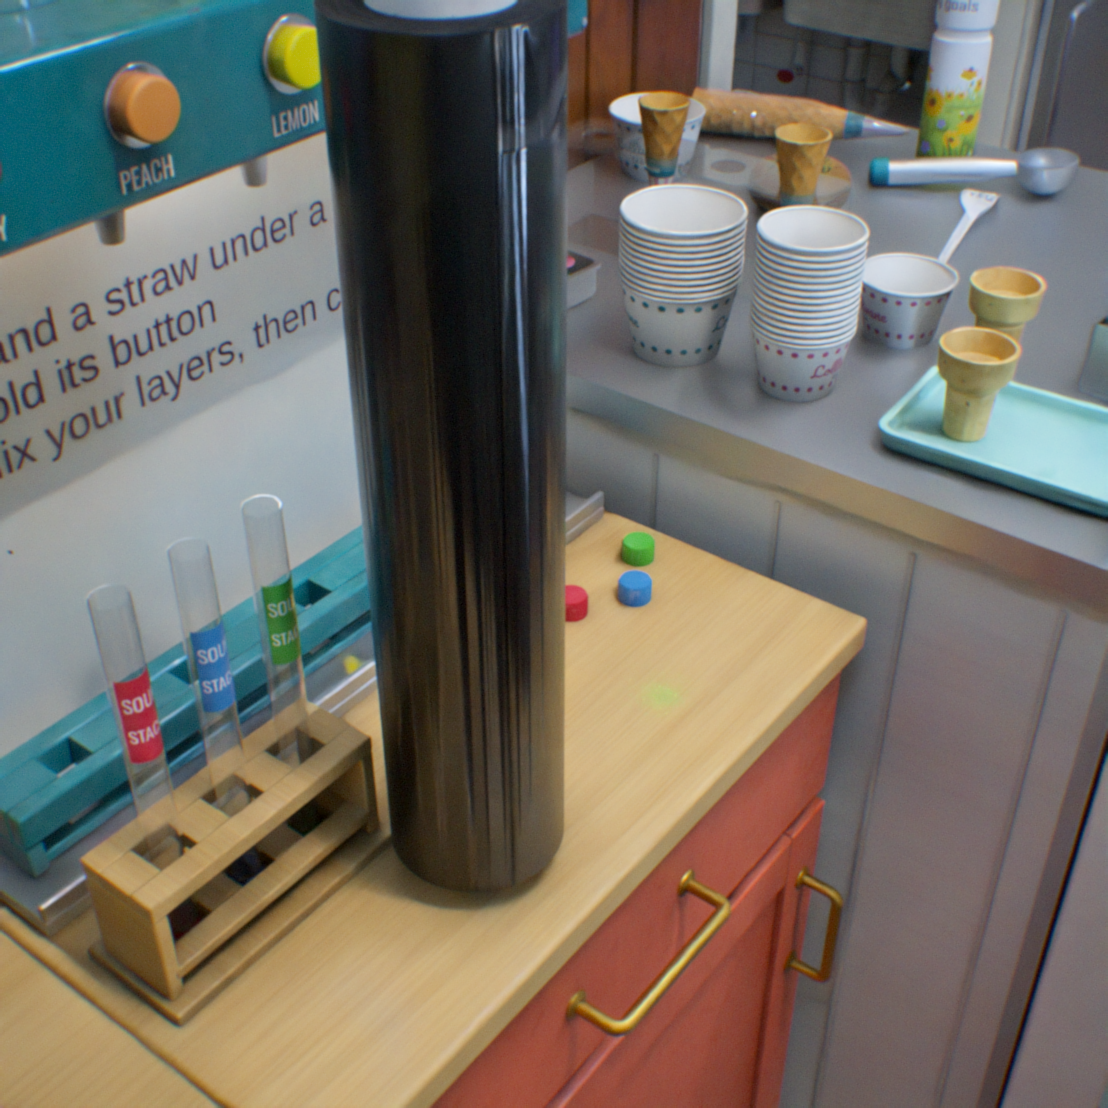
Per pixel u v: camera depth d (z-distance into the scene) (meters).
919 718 1.183
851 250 1.100
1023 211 1.497
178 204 0.915
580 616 1.106
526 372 0.676
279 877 0.861
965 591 1.096
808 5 2.951
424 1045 0.801
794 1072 1.519
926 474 1.089
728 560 1.233
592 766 0.979
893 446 1.109
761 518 1.188
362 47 0.586
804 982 1.438
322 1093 0.777
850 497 1.096
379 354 0.669
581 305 1.324
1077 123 2.641
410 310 0.646
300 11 0.788
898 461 1.104
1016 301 1.164
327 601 1.027
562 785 0.871
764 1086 1.400
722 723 1.013
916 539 1.101
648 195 1.220
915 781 1.219
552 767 0.841
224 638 0.770
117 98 0.708
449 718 0.785
